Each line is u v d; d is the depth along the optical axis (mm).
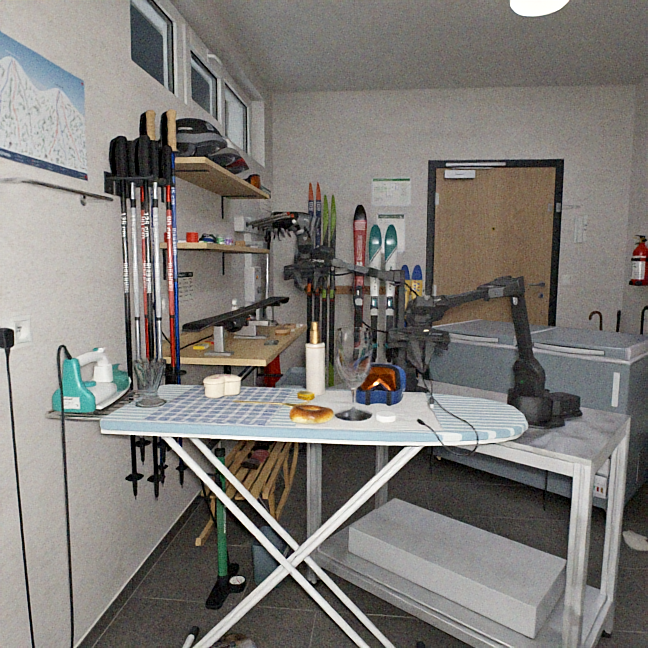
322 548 1897
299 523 2369
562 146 3922
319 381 1430
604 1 2602
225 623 1401
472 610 1555
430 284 4127
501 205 4003
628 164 3888
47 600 1380
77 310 1506
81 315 1526
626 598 1834
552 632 1461
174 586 1897
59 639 1434
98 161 1602
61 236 1423
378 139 4055
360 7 2699
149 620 1713
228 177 2222
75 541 1509
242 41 3128
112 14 1663
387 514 1955
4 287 1208
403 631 1671
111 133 1676
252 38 3085
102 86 1615
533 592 1488
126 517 1819
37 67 1300
